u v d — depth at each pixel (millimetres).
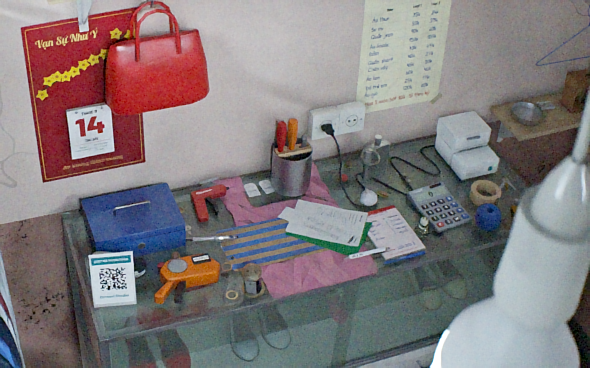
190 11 2288
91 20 2236
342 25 2423
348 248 2385
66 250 2690
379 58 2523
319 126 2578
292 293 2275
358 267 2328
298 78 2500
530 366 388
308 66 2483
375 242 2388
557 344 389
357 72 2536
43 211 2578
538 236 352
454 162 2583
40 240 2642
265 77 2472
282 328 2669
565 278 356
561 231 348
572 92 2655
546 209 352
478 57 2610
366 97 2601
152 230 2381
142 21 2175
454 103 2703
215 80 2439
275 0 2325
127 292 2267
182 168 2601
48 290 2774
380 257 2627
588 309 3013
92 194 2582
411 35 2499
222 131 2553
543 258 355
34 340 2899
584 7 2589
